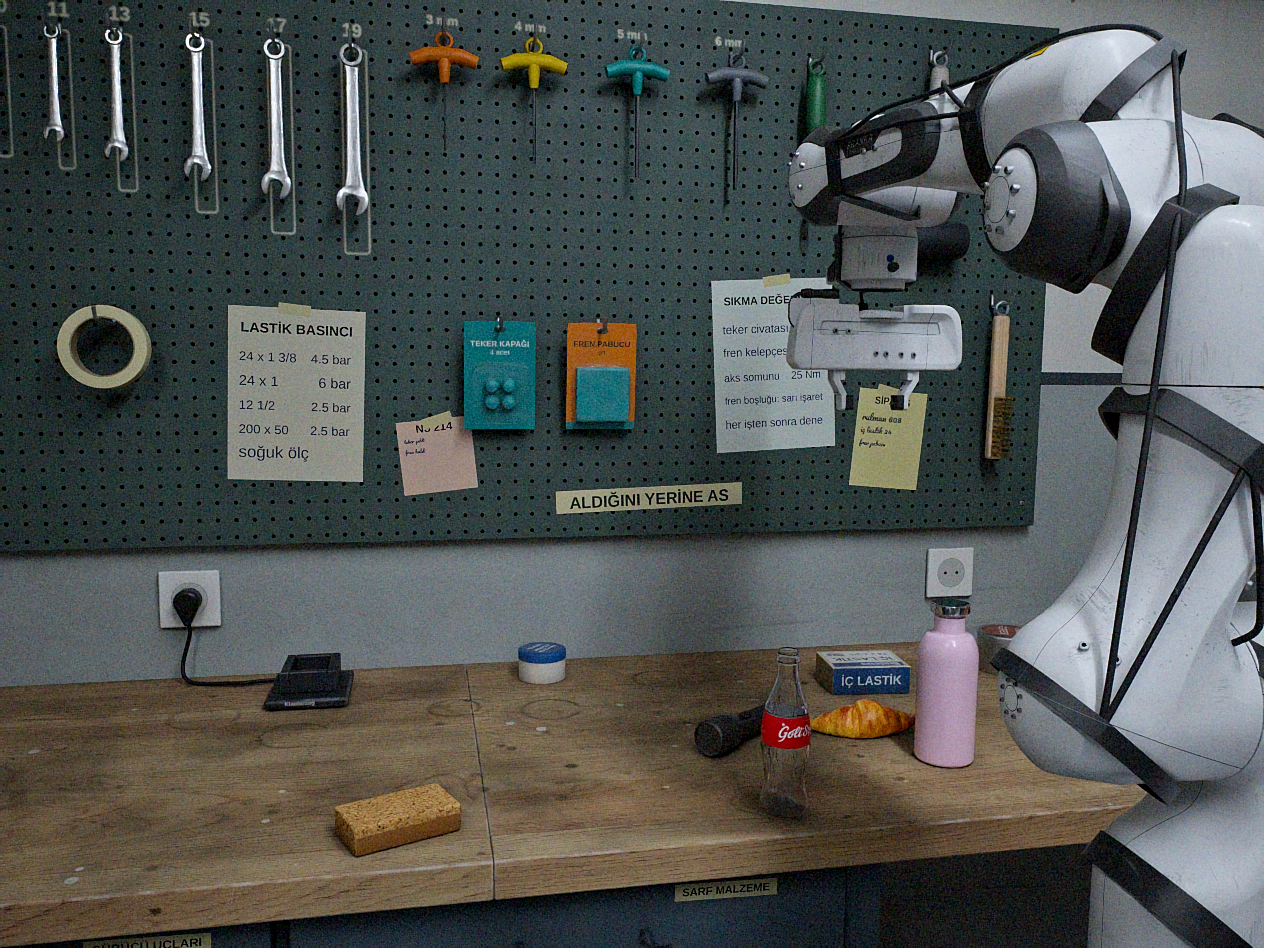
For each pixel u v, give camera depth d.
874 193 1.018
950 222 1.603
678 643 1.665
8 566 1.450
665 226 1.562
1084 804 1.100
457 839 1.006
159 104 1.403
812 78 1.540
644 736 1.289
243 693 1.441
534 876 0.972
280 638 1.537
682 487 1.612
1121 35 0.710
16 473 1.417
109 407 1.432
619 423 1.554
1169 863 0.632
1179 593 0.577
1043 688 0.602
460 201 1.497
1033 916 1.859
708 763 1.204
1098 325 0.647
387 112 1.464
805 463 1.650
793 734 1.045
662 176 1.553
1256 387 0.593
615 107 1.527
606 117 1.526
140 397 1.439
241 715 1.352
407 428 1.516
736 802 1.097
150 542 1.462
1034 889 1.853
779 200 1.594
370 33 1.447
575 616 1.625
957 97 0.825
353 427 1.501
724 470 1.623
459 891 0.959
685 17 1.534
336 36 1.439
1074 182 0.635
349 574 1.547
